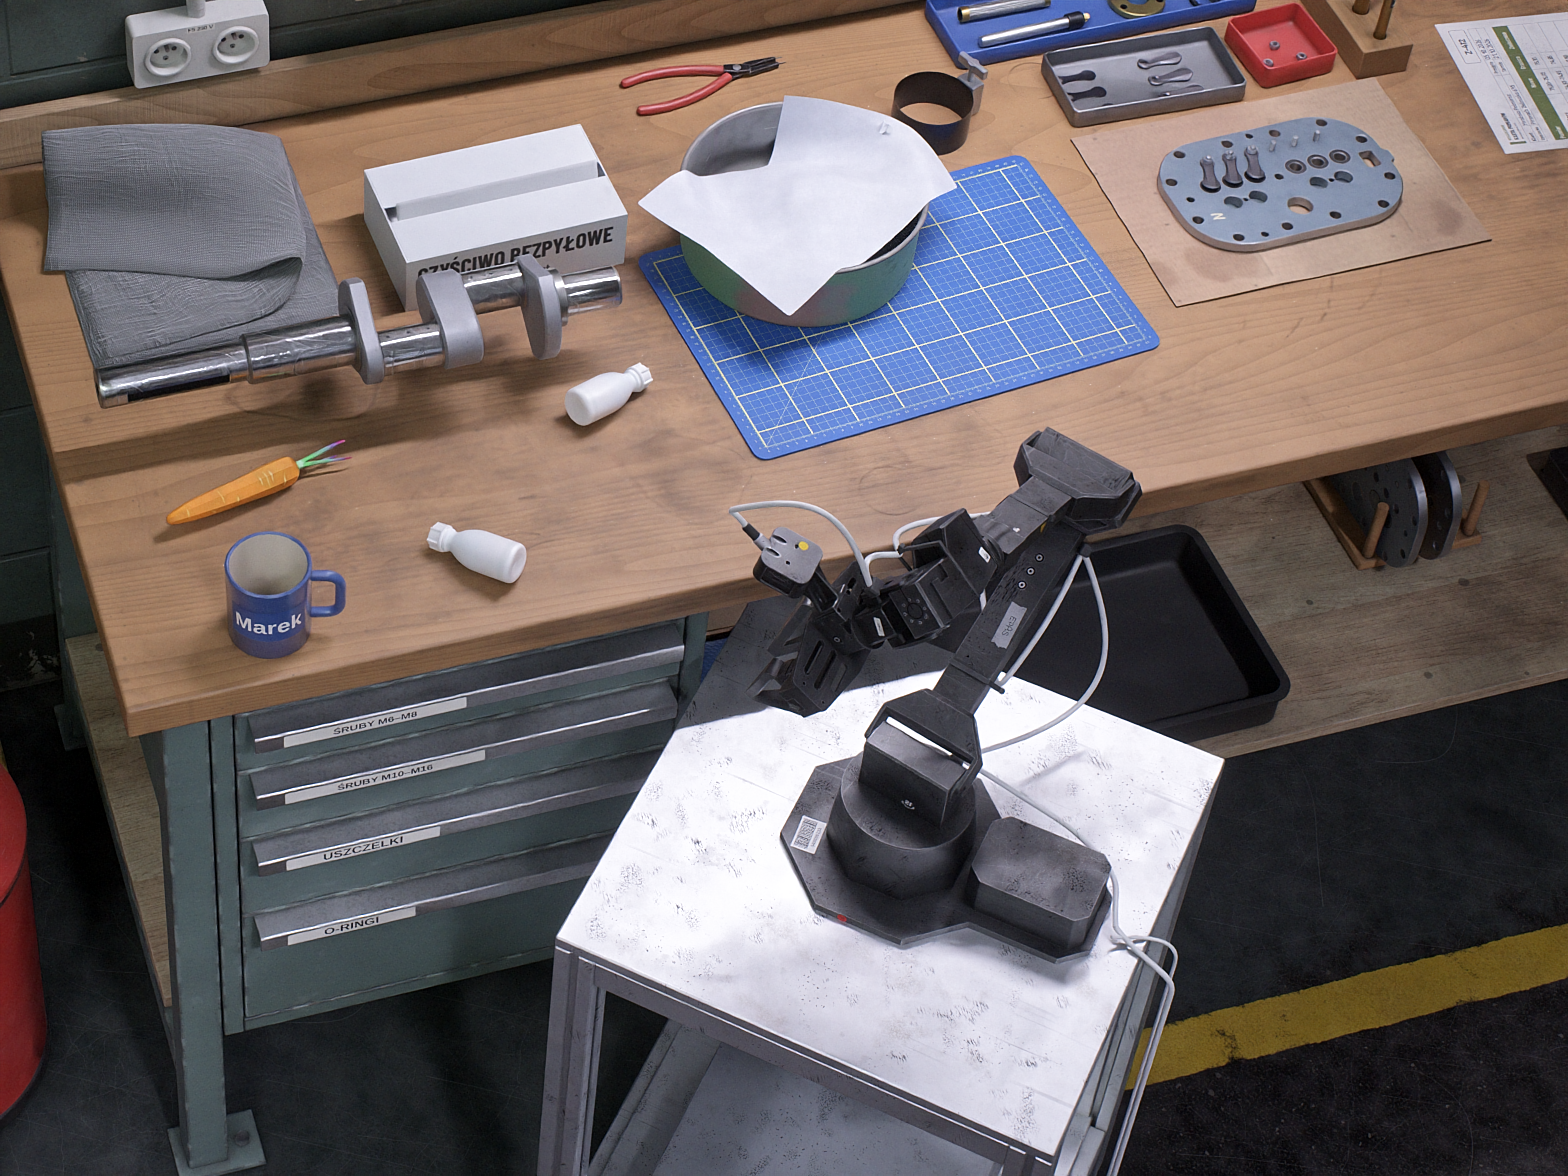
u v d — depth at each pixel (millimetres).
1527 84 3703
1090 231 3539
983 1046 3026
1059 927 3071
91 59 3551
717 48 3733
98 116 3572
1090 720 3279
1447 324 3450
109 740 3942
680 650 3292
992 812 3191
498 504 3271
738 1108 3554
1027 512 2986
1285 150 3604
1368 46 3685
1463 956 3990
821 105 3535
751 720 3275
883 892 3125
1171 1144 3813
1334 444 3335
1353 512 4175
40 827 4098
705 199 3460
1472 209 3568
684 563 3222
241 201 3507
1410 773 4173
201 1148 3748
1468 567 4142
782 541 2905
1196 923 4018
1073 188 3584
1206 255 3511
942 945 3099
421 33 3655
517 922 3607
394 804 3398
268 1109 3833
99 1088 3850
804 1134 3534
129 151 3501
